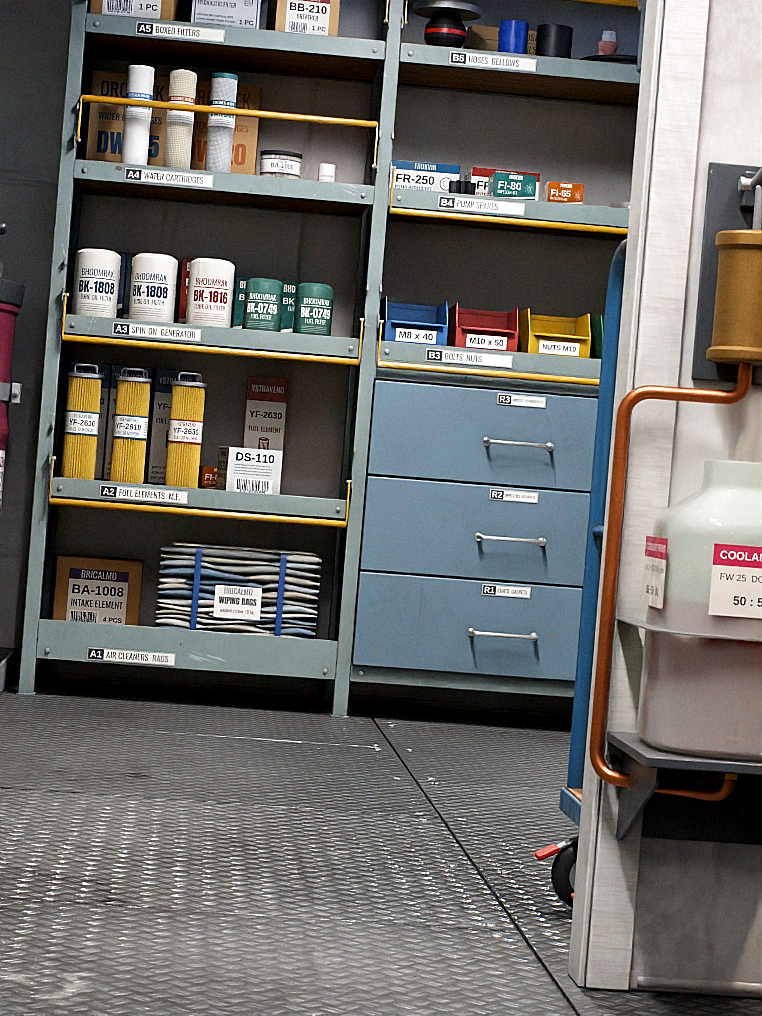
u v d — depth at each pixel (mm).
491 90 5881
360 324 5839
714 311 2651
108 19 5442
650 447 2689
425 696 5953
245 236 5895
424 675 5529
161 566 5895
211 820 3760
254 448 5749
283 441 5756
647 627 2514
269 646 5499
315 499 5501
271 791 4155
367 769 4579
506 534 5519
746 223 2692
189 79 5497
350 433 5884
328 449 5922
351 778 4423
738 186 2679
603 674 2659
